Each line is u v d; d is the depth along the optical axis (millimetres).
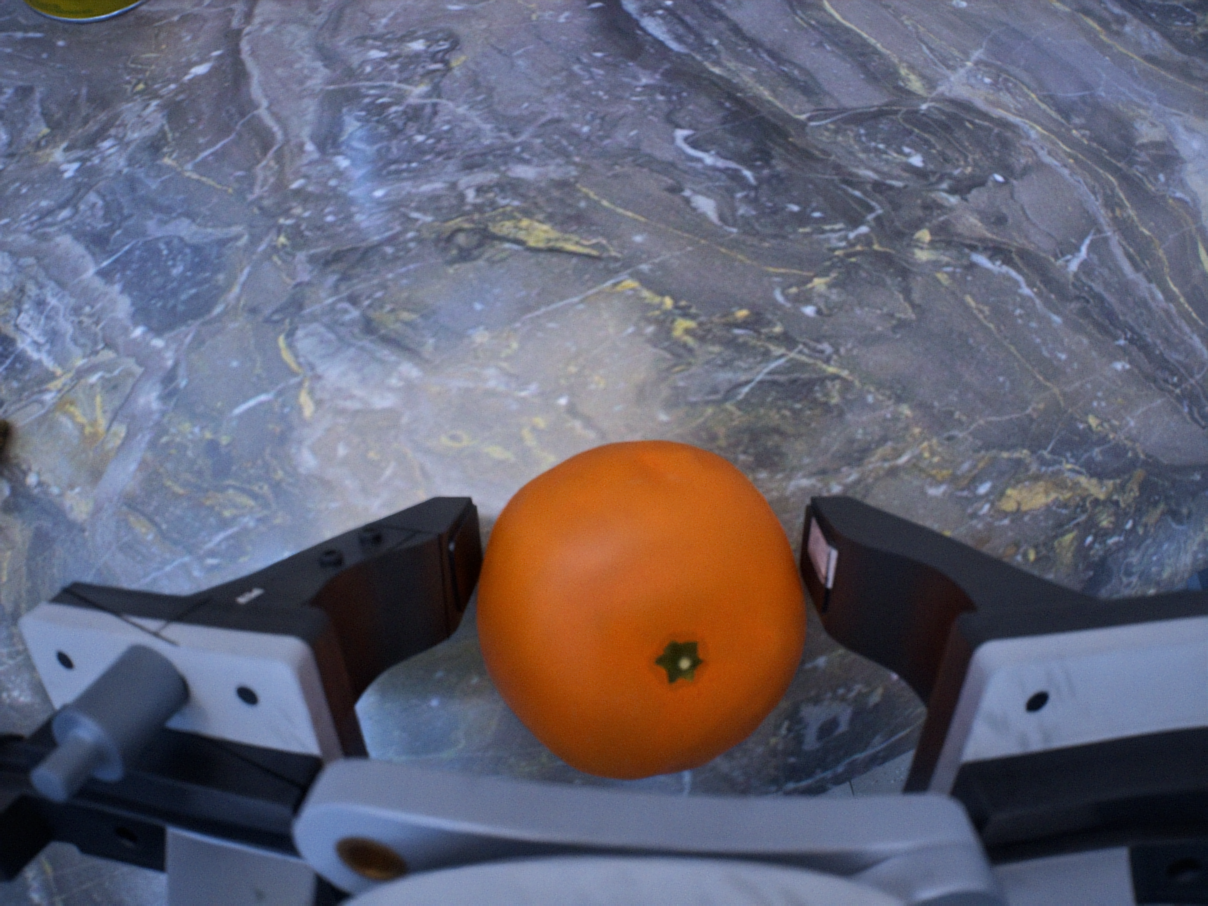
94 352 155
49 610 63
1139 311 188
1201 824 51
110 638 60
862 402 171
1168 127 208
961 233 184
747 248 176
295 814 55
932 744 66
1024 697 55
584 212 174
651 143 180
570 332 167
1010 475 171
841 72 192
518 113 178
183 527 150
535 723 114
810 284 176
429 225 170
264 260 164
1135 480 176
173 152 168
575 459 127
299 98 174
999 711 56
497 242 170
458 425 161
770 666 115
